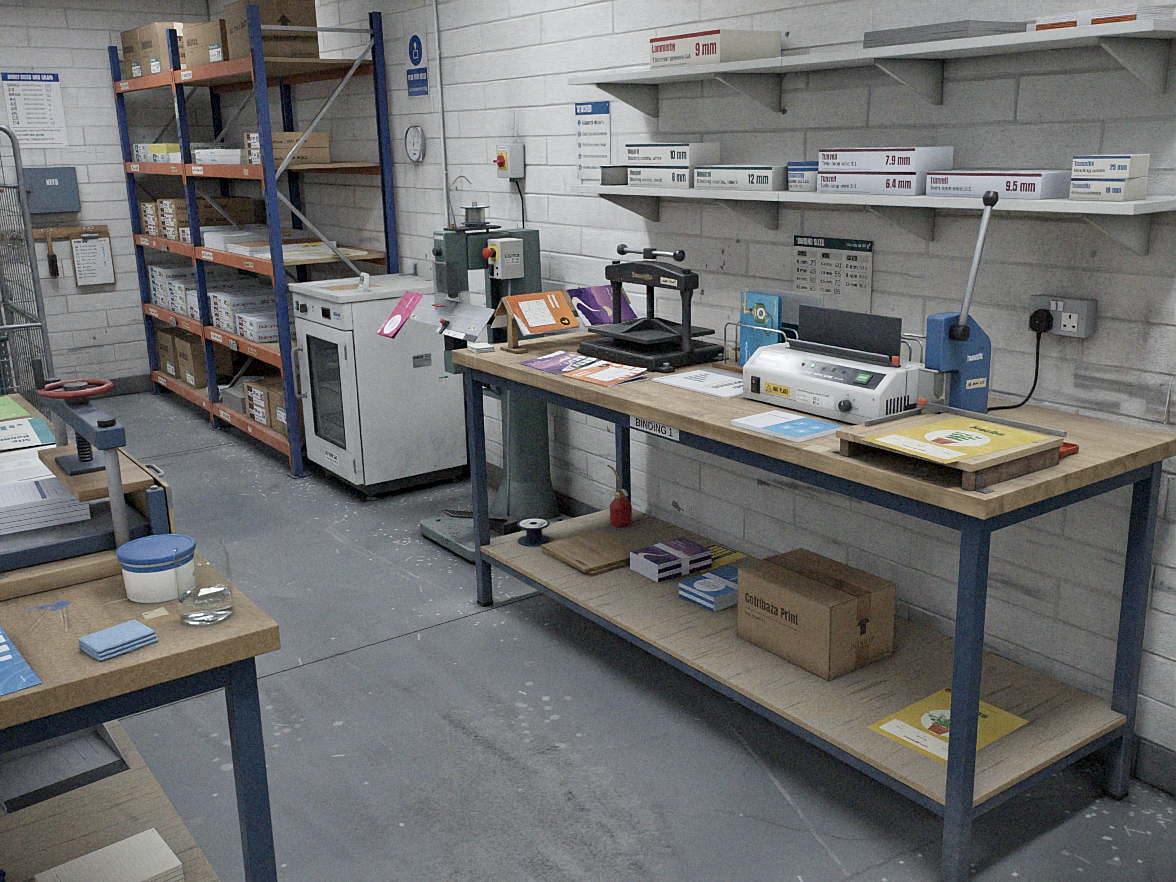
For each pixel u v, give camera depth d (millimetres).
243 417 5909
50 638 1636
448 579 4061
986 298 2845
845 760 2507
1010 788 2359
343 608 3833
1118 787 2642
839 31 3083
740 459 2624
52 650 1597
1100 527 2697
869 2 2988
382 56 5200
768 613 2917
